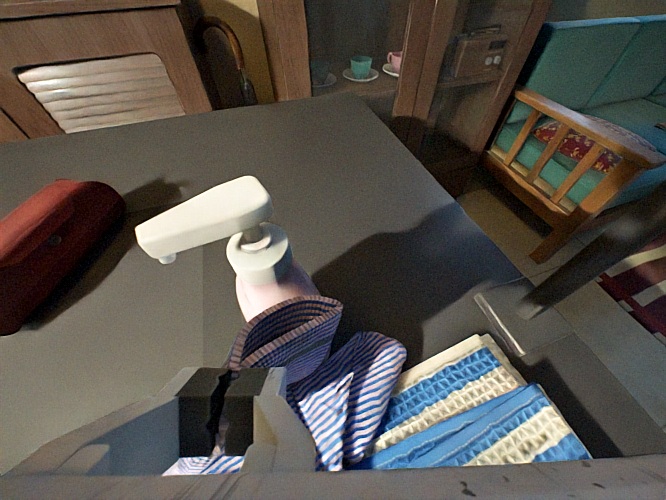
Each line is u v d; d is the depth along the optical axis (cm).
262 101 107.6
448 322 23.8
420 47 76.1
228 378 8.2
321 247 29.3
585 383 20.5
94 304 24.8
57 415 19.1
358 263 28.0
